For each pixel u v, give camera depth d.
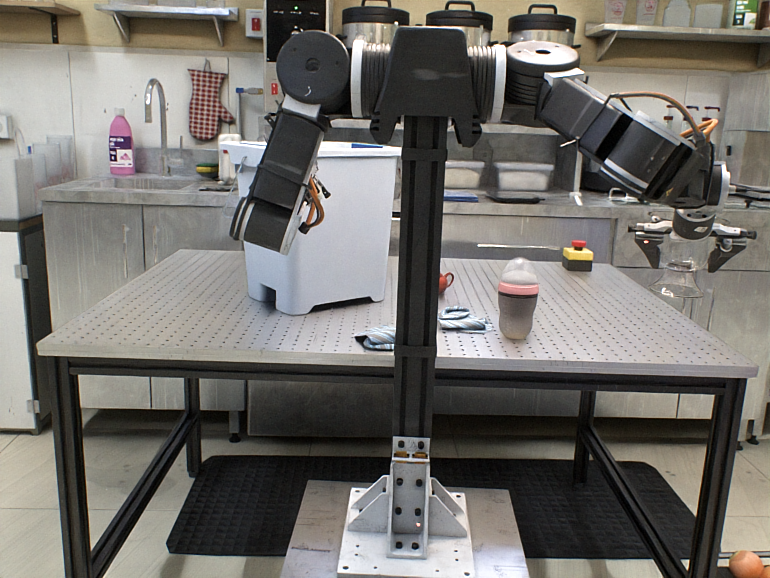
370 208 1.518
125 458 2.330
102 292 2.287
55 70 2.767
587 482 2.271
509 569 1.062
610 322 1.500
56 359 1.268
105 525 1.957
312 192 0.964
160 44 2.771
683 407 2.460
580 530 2.004
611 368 1.259
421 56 0.932
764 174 2.737
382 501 1.113
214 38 2.773
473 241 2.293
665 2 2.805
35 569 1.763
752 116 2.655
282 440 2.497
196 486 2.162
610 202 2.400
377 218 1.537
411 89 0.942
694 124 0.824
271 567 1.804
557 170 2.875
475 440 2.553
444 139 0.980
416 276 1.027
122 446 2.411
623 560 1.886
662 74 2.858
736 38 2.724
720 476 1.329
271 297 1.564
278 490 2.157
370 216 1.523
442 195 0.998
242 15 2.757
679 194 0.885
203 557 1.834
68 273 2.268
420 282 1.029
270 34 2.479
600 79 2.854
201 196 2.215
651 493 2.218
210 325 1.379
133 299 1.543
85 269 2.267
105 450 2.379
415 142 0.991
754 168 2.730
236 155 1.479
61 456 1.306
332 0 2.662
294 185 0.953
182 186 2.642
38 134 2.821
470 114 0.947
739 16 2.672
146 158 2.842
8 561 1.790
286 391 2.395
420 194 0.999
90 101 2.799
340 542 1.114
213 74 2.771
